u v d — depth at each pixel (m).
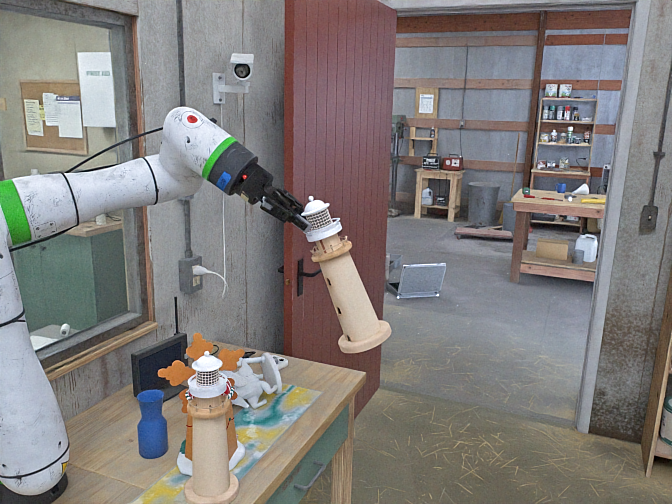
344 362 2.911
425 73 9.077
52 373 1.457
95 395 1.614
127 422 1.521
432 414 3.260
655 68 2.638
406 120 9.312
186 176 1.223
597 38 8.033
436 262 6.494
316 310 2.505
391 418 3.206
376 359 3.415
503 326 4.622
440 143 9.221
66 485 1.259
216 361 1.177
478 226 8.319
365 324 1.193
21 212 1.070
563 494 2.609
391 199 9.357
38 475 1.008
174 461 1.362
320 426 1.533
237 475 1.316
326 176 2.436
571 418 3.259
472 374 3.768
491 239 7.730
